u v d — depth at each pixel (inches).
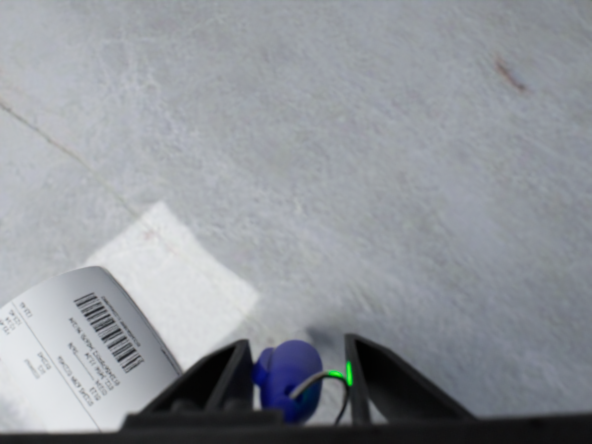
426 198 8.92
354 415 3.62
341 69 9.67
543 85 9.25
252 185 9.25
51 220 9.42
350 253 8.80
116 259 9.13
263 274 8.84
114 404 7.16
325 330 8.52
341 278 8.71
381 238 8.81
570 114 9.07
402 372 3.81
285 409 3.39
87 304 8.00
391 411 4.20
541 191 8.78
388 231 8.83
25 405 8.63
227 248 9.00
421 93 9.41
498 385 8.07
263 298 8.73
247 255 8.94
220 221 9.14
